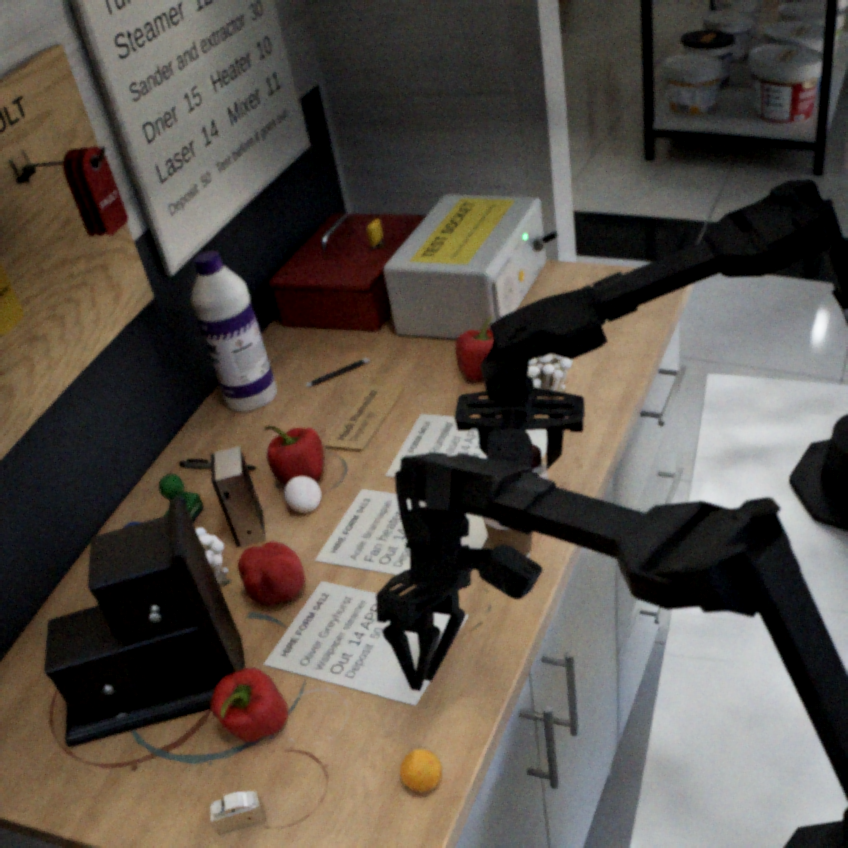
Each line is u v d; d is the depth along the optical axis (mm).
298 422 1511
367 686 1193
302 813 1110
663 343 1522
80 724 1198
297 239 1706
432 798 1099
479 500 882
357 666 1212
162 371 1474
